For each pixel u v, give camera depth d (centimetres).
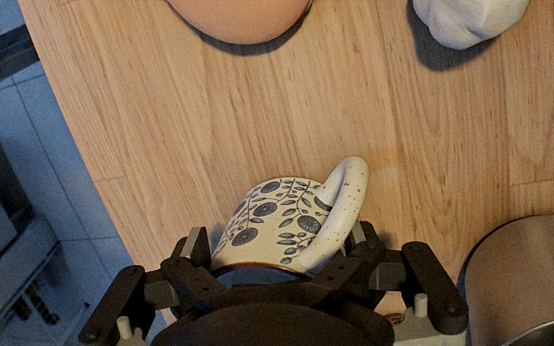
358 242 21.1
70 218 159.4
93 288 176.2
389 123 26.4
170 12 26.0
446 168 27.0
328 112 27.0
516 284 22.9
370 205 29.4
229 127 28.8
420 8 20.6
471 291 26.9
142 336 16.8
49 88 134.1
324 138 27.8
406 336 15.1
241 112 28.2
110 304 17.6
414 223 29.3
